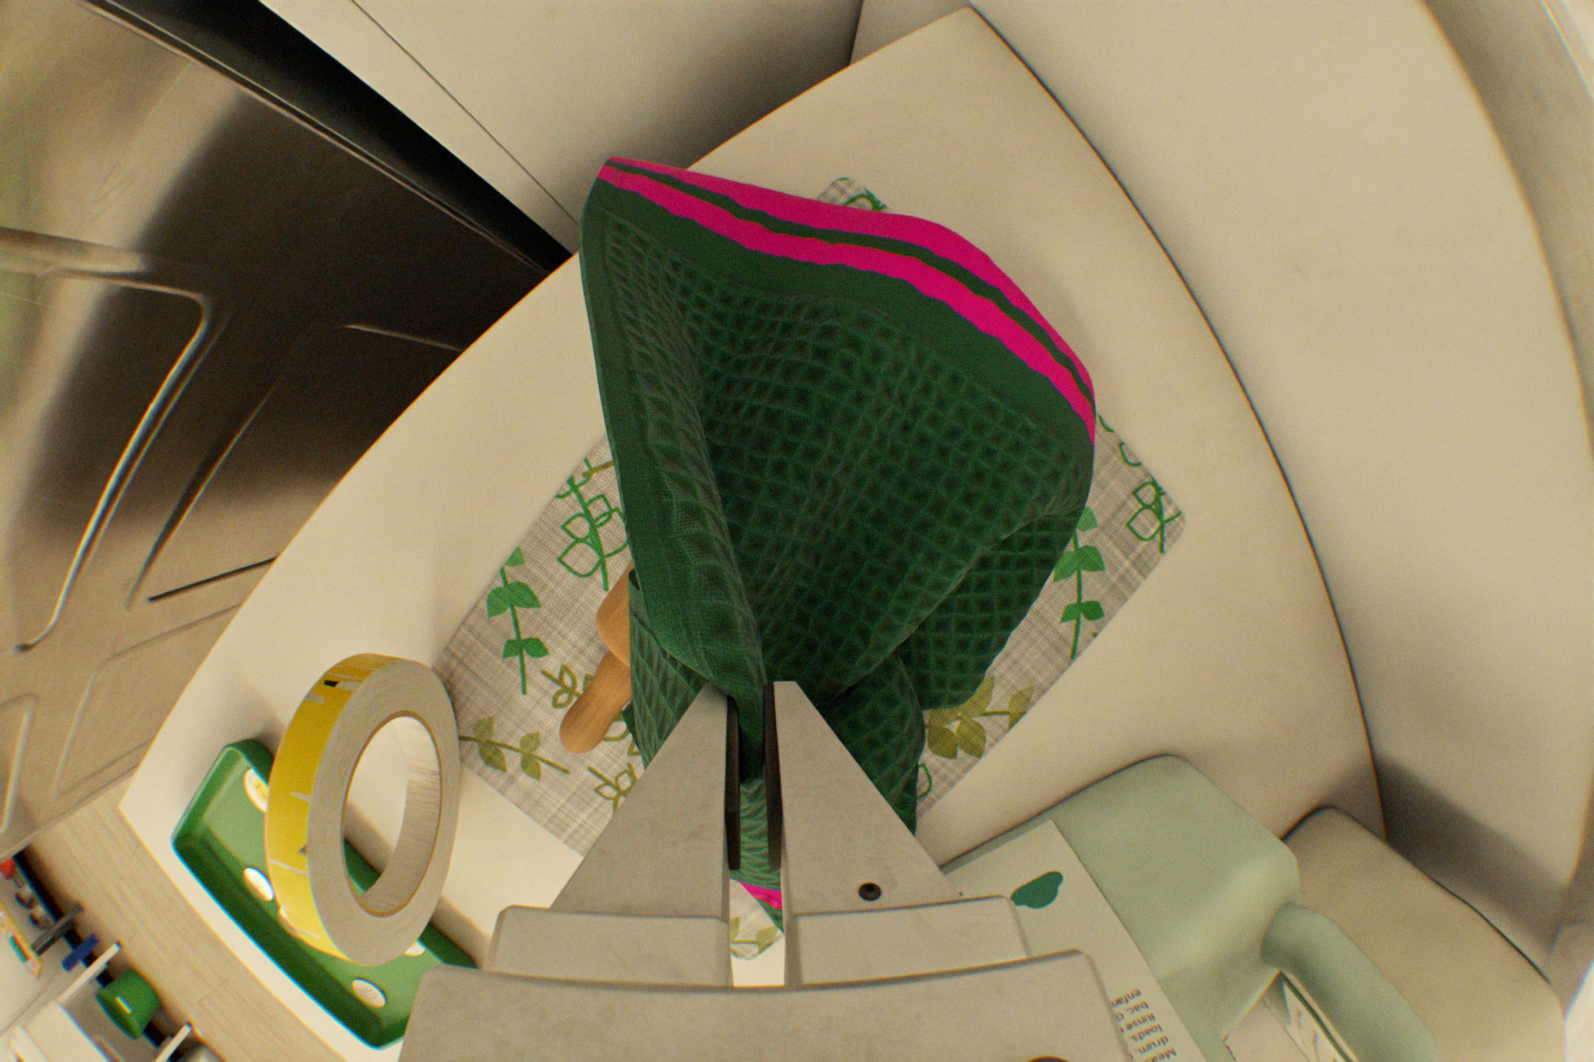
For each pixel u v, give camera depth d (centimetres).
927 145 23.0
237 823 27.6
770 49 29.0
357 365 37.0
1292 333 19.8
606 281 16.8
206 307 20.7
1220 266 21.4
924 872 8.1
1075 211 23.5
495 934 6.6
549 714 26.6
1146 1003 16.0
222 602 47.5
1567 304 7.1
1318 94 11.6
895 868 8.2
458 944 29.3
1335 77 10.5
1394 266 13.1
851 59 34.7
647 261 19.9
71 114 7.8
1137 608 26.5
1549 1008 8.6
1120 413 25.0
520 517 25.3
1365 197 12.6
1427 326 13.1
